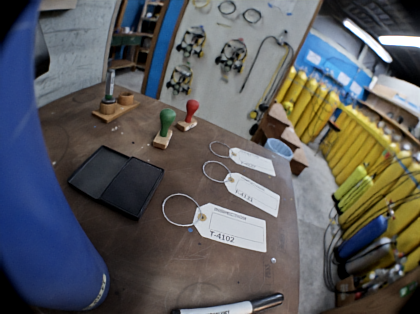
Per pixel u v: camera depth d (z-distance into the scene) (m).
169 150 0.320
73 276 0.051
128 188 0.212
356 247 1.082
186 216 0.227
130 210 0.189
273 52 1.395
